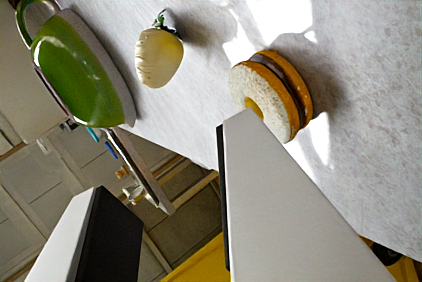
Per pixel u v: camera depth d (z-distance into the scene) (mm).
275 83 250
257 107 288
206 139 487
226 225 65
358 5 188
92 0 528
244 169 69
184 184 4168
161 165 4011
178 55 354
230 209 64
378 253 1920
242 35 284
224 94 368
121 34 513
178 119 532
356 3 188
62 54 617
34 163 3571
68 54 616
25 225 3610
